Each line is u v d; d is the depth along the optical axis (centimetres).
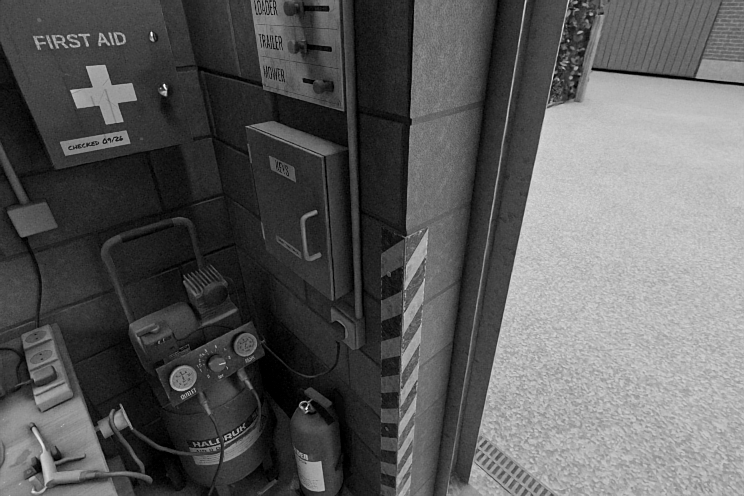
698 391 188.4
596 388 190.2
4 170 95.8
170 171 123.1
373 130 70.0
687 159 460.8
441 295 91.4
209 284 113.2
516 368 200.9
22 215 99.3
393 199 72.5
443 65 63.2
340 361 114.9
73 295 118.0
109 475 76.9
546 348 212.3
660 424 173.9
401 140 65.9
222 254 146.1
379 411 107.6
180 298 141.5
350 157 74.0
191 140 110.1
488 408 181.3
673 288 255.6
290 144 78.6
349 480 146.3
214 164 131.5
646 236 311.8
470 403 134.0
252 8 81.6
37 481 74.5
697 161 454.9
